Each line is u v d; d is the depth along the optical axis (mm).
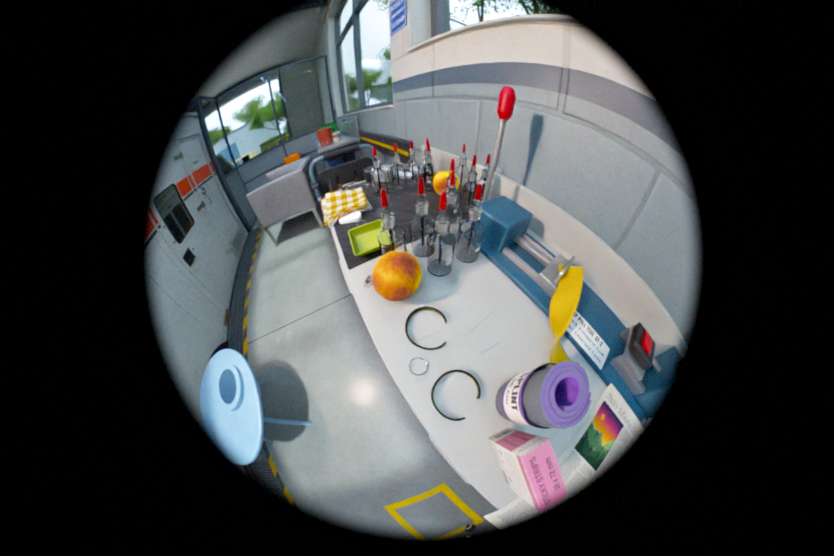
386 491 365
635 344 116
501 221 295
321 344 970
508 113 224
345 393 773
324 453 486
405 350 225
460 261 334
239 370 401
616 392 114
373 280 246
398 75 536
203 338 553
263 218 1346
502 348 220
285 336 974
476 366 206
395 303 277
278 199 1321
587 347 184
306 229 1824
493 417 155
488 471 101
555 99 199
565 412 76
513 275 292
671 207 84
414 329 247
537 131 278
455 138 502
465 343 230
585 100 149
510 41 169
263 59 1154
